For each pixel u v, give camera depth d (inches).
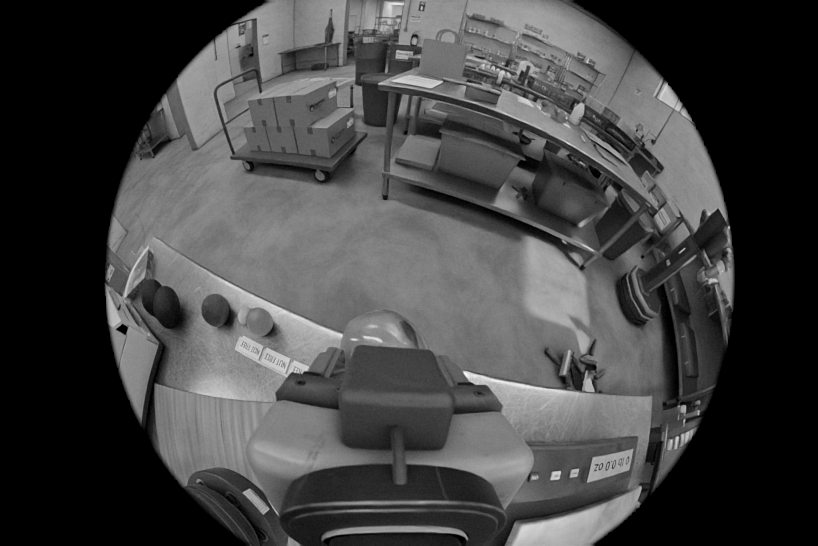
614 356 49.12
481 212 66.71
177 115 67.80
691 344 41.71
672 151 62.98
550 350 46.31
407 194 65.72
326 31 129.21
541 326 50.80
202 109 60.17
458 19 110.83
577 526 4.79
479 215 65.87
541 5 70.97
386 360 2.88
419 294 50.43
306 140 52.83
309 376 3.51
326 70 156.54
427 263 54.67
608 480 7.18
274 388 10.77
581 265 63.79
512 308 52.09
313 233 54.28
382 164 72.03
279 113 45.15
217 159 67.68
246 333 11.93
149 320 9.72
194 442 6.89
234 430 8.48
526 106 41.44
